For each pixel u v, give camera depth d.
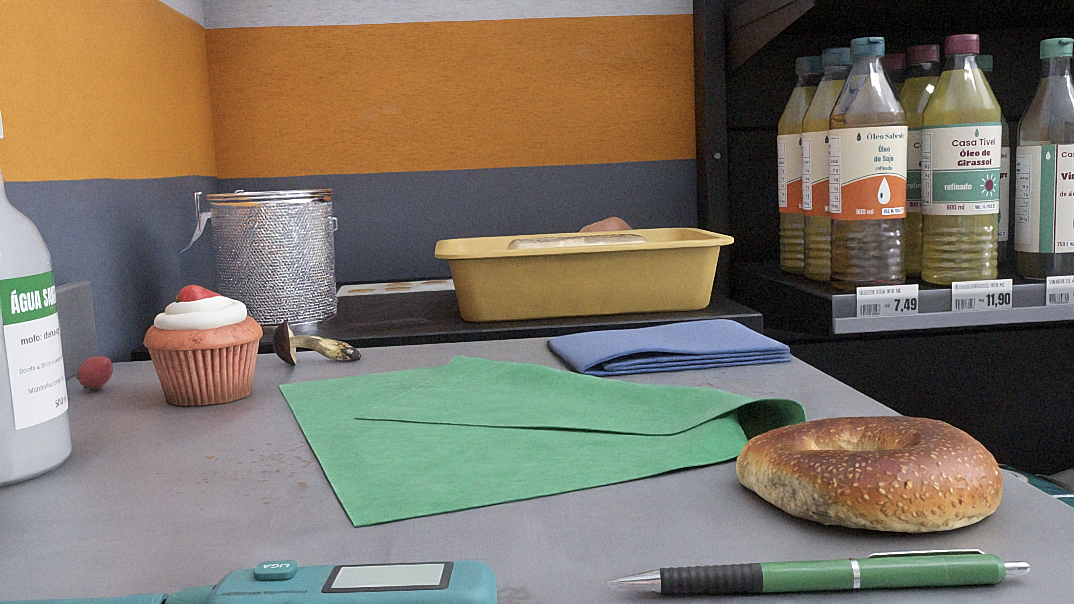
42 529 0.416
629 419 0.544
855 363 1.404
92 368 0.684
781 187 1.173
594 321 0.906
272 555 0.377
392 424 0.560
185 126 1.180
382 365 0.743
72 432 0.580
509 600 0.329
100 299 0.866
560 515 0.407
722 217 1.331
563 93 1.354
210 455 0.519
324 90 1.325
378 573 0.313
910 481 0.361
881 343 1.403
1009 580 0.326
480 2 1.327
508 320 0.929
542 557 0.364
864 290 0.983
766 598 0.321
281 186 1.337
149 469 0.498
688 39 1.359
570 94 1.355
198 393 0.630
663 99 1.367
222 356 0.628
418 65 1.331
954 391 1.423
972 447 0.380
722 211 1.330
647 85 1.363
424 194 1.356
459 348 0.799
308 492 0.451
